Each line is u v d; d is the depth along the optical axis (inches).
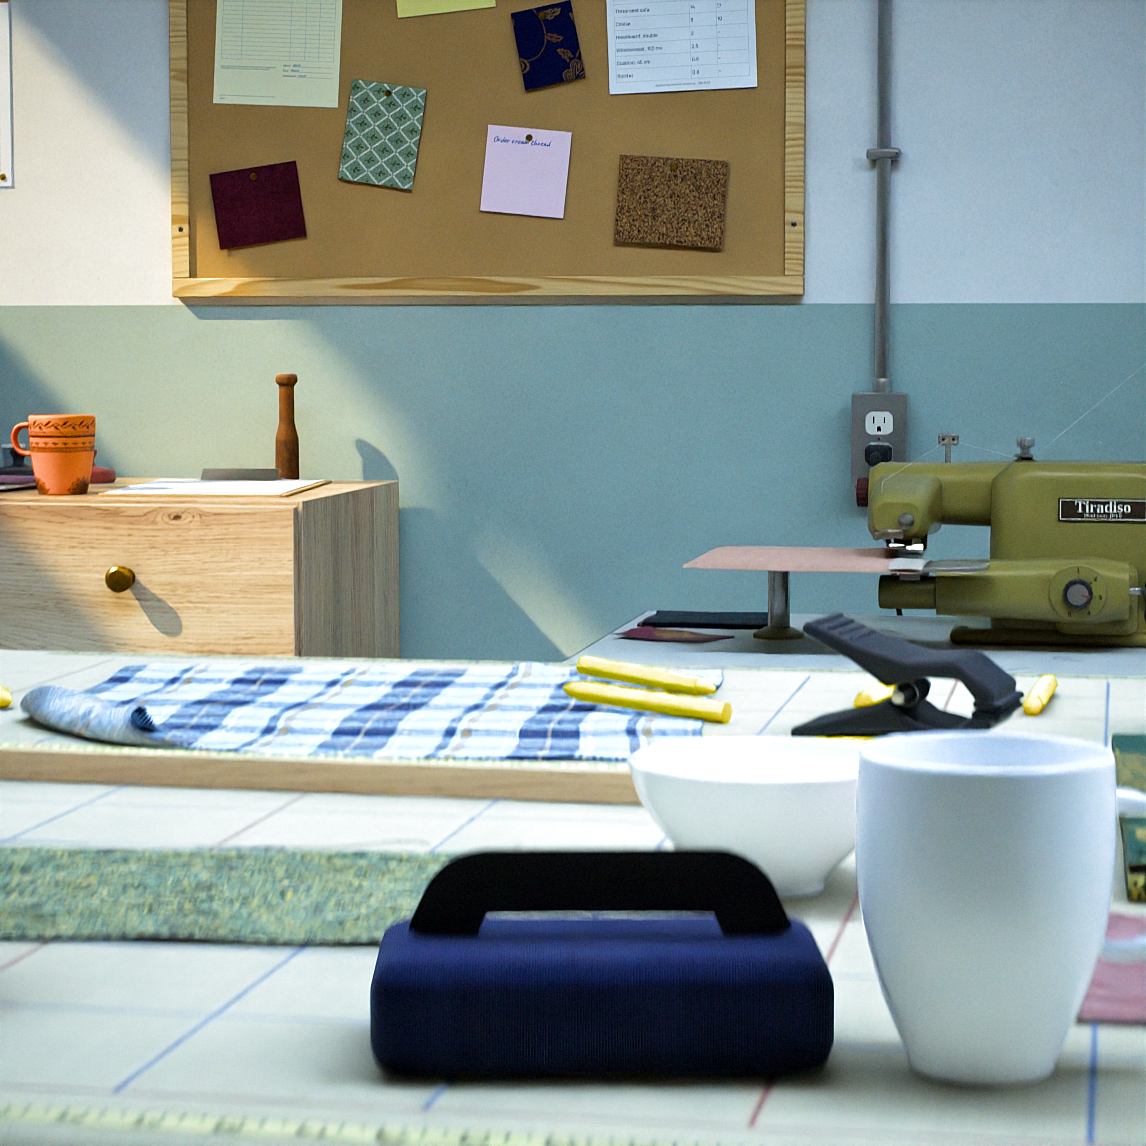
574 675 75.78
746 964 35.27
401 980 35.10
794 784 45.03
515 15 141.03
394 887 46.63
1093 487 124.07
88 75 146.47
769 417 141.14
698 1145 32.51
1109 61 136.38
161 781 57.90
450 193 142.81
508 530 144.26
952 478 127.23
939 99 138.12
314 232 144.37
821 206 139.70
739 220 140.08
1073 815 34.26
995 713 62.51
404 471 145.05
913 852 34.44
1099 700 71.21
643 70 140.22
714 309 141.19
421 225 143.25
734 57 139.29
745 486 141.68
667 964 35.26
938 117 138.21
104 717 63.70
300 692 72.66
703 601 142.62
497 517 144.31
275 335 145.75
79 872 47.91
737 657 120.50
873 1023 38.27
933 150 138.40
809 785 45.08
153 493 131.07
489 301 143.39
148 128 146.09
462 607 145.09
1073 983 34.84
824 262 139.92
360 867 48.57
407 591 145.59
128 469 147.95
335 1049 36.92
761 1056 35.22
